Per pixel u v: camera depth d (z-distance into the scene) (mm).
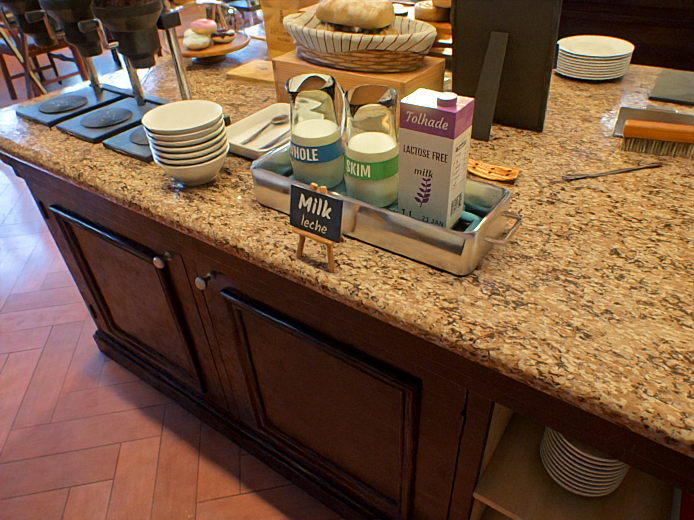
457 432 908
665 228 839
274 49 1624
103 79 1605
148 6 1012
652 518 928
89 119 1285
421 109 706
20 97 4313
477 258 761
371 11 1086
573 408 683
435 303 720
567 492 973
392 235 794
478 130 1128
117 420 1684
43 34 1261
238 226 899
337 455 1252
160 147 942
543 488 981
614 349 639
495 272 768
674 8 2728
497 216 777
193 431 1638
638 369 612
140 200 1000
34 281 2295
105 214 1258
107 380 1821
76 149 1190
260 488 1476
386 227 792
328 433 1215
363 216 809
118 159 1137
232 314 1157
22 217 2745
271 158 948
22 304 2173
